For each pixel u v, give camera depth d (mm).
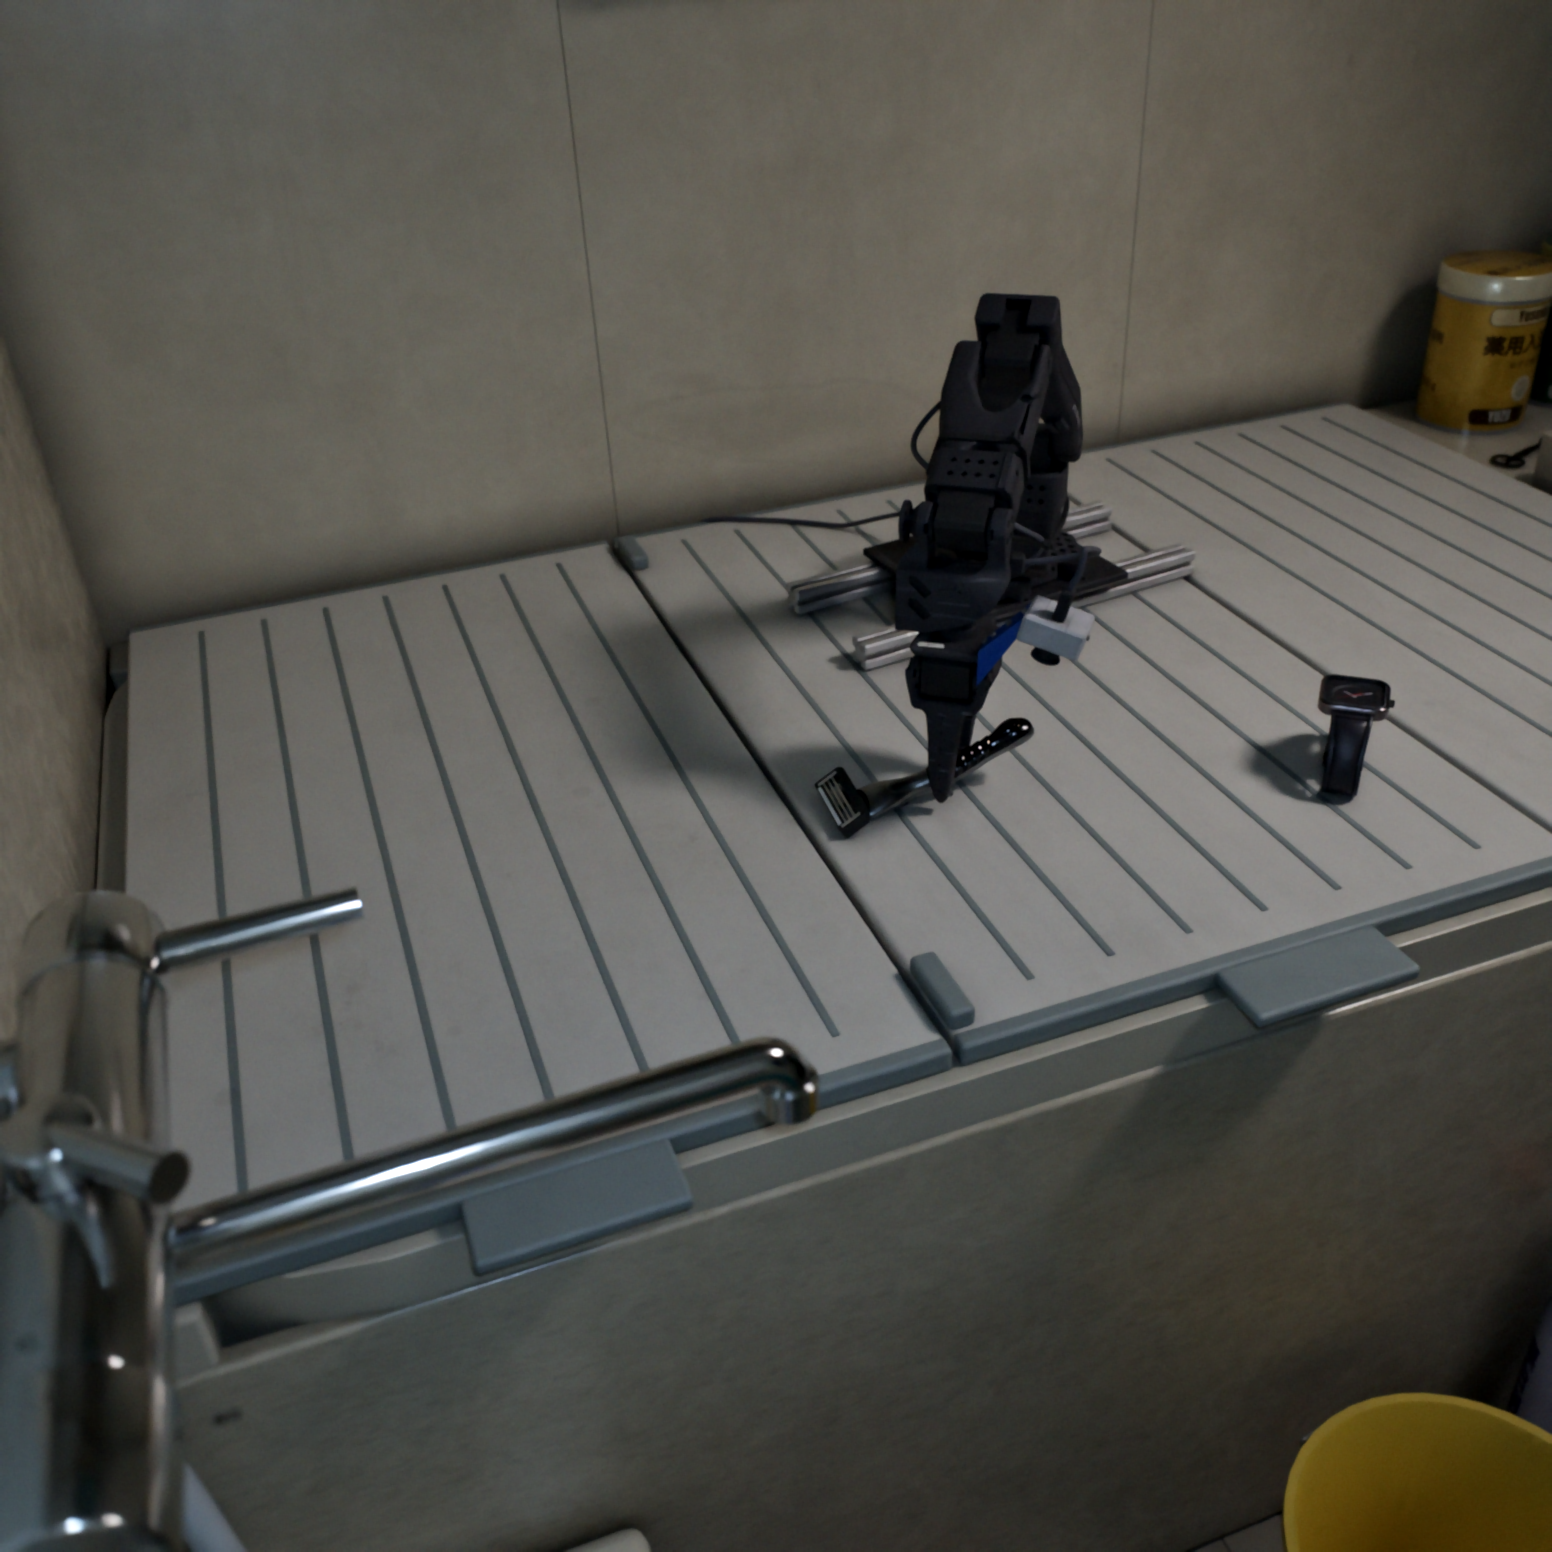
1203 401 1438
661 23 1099
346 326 1129
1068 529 1224
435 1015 769
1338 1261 942
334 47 1034
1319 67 1303
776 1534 874
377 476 1195
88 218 1034
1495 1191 968
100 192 1028
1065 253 1308
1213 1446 1008
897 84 1182
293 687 1078
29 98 987
